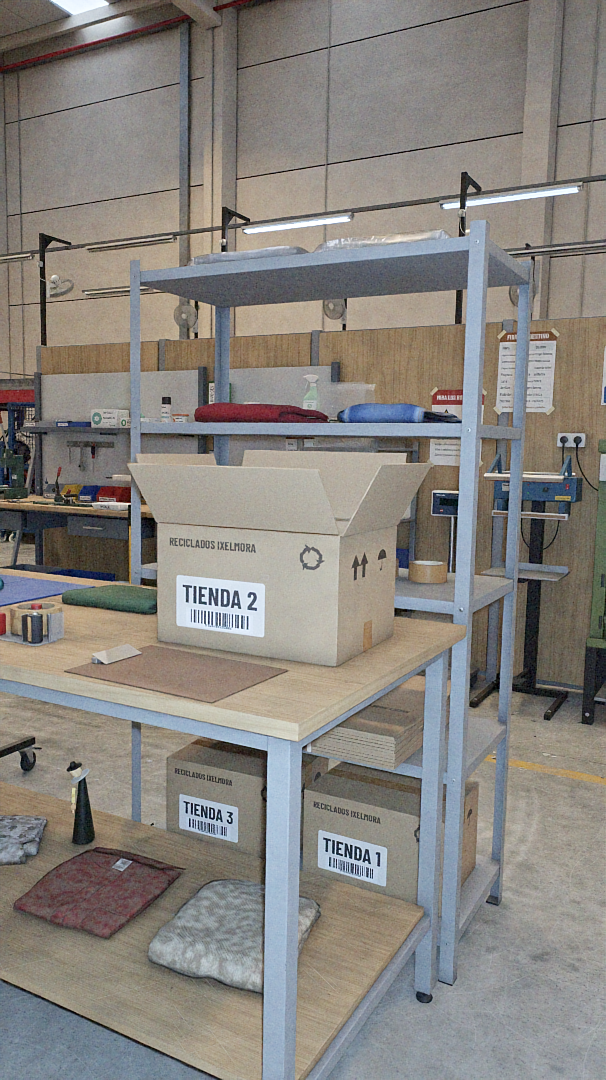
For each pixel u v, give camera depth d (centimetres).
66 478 602.9
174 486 155.8
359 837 219.7
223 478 148.9
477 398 186.3
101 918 182.6
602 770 341.6
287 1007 130.2
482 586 216.7
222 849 218.8
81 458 589.8
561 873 257.6
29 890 192.7
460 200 872.4
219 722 126.9
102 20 1681.7
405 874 214.2
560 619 445.2
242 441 527.6
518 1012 193.7
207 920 178.2
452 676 195.2
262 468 143.3
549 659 450.0
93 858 206.4
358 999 161.5
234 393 527.2
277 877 127.9
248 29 1565.4
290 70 1531.5
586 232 1311.5
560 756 356.3
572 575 440.1
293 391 506.6
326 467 184.6
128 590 211.9
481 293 183.8
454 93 1391.3
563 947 219.3
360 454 181.6
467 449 188.5
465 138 1389.2
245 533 157.1
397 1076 173.3
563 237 1328.7
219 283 228.5
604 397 424.3
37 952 173.4
